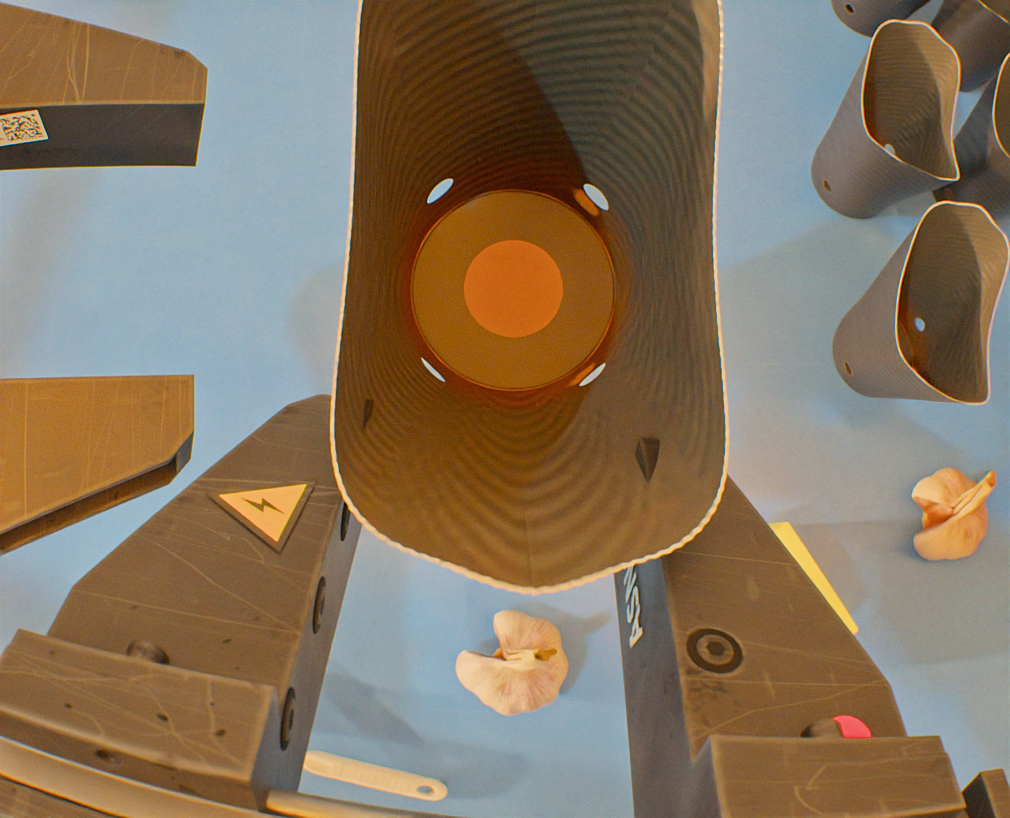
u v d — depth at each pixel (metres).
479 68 0.158
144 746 0.071
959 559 0.441
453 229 0.221
